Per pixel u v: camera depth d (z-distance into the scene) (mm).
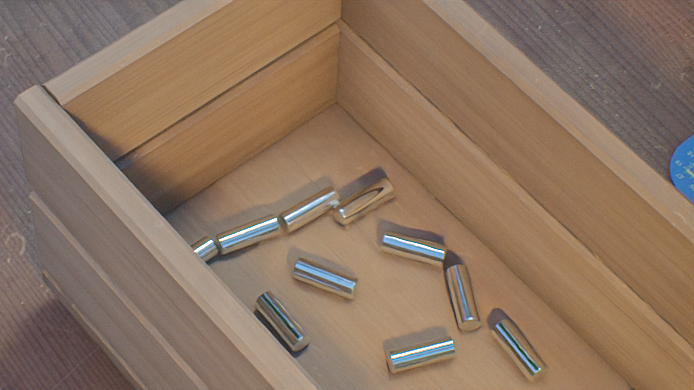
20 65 1178
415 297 1042
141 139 1003
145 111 988
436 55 990
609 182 918
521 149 969
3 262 1096
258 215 1074
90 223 939
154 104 989
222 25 982
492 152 995
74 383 1051
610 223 937
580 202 949
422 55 1002
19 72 1175
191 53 980
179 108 1008
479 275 1050
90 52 1184
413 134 1057
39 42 1189
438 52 986
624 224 926
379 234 1066
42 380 1052
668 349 955
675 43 1182
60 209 968
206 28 974
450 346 1011
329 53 1072
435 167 1056
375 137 1097
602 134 919
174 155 1036
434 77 1003
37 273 1092
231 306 866
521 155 972
